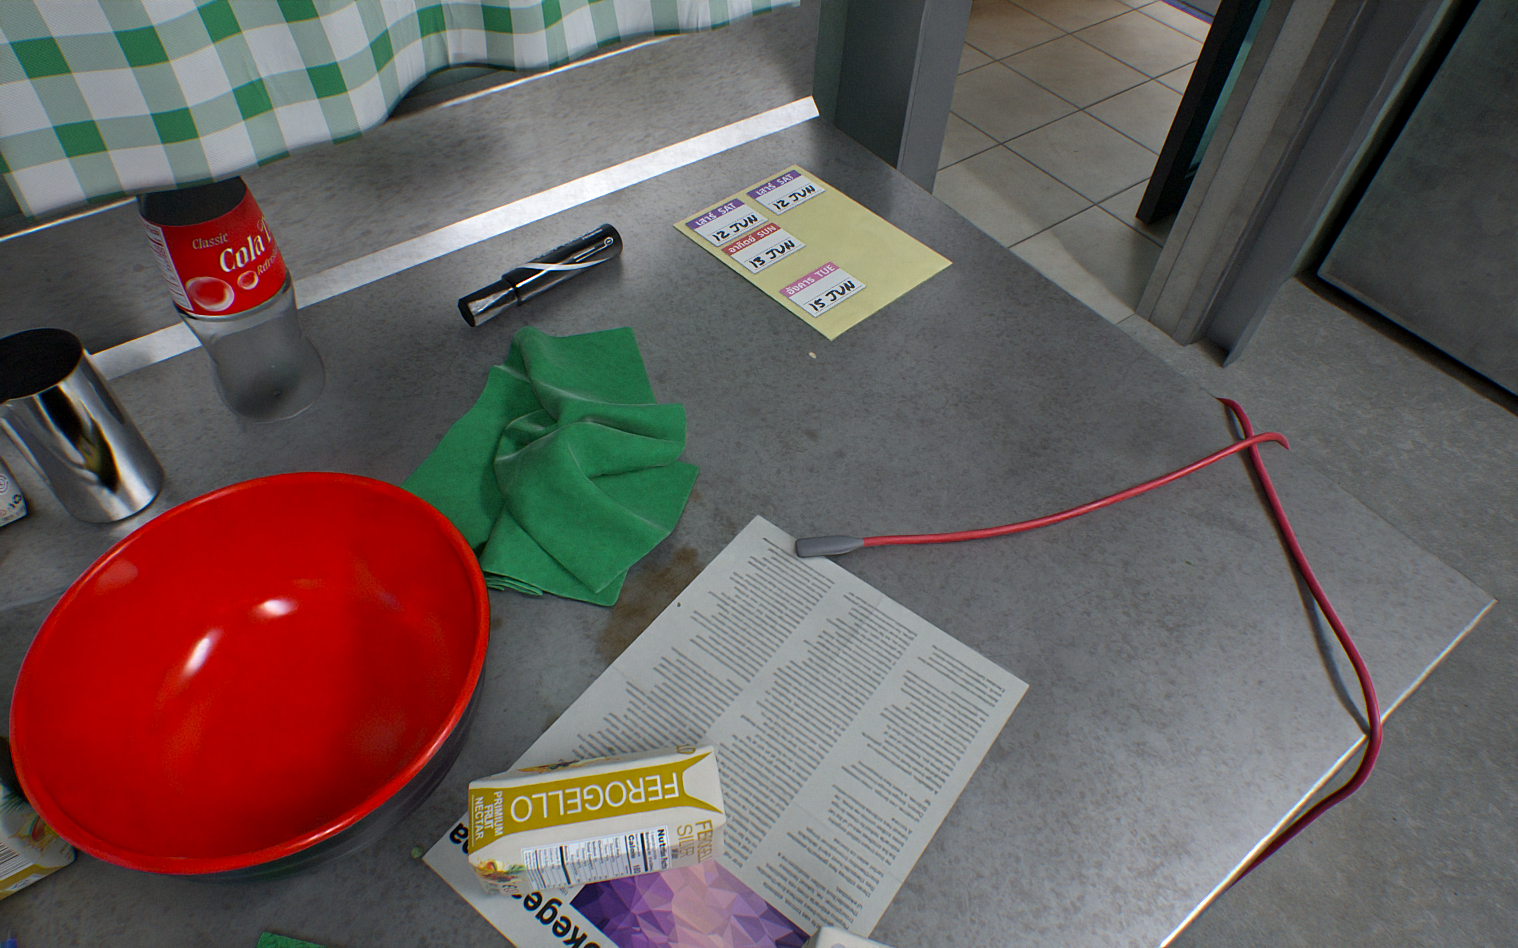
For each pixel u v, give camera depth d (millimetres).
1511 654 1502
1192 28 2861
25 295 539
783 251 695
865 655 488
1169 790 450
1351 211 2062
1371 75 1507
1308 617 516
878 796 441
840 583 515
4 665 462
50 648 387
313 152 588
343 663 463
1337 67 1512
